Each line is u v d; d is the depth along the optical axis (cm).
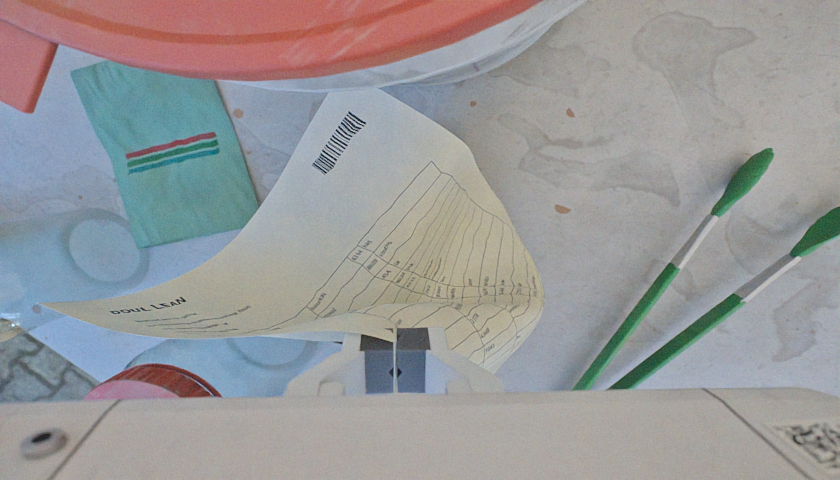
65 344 45.0
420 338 14.4
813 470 8.5
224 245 39.4
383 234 22.6
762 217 32.1
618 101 31.6
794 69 29.6
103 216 40.6
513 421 9.6
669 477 8.3
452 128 33.9
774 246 32.4
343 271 23.7
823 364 34.0
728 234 32.7
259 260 24.9
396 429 9.3
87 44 11.6
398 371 14.3
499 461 8.5
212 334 18.3
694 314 34.5
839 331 33.2
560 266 35.2
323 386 11.8
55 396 154.7
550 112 32.5
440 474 8.2
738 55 29.8
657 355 34.4
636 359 36.2
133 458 8.5
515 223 34.9
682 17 29.8
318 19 10.8
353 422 9.5
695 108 31.0
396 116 21.3
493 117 33.2
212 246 39.6
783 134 30.6
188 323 20.5
